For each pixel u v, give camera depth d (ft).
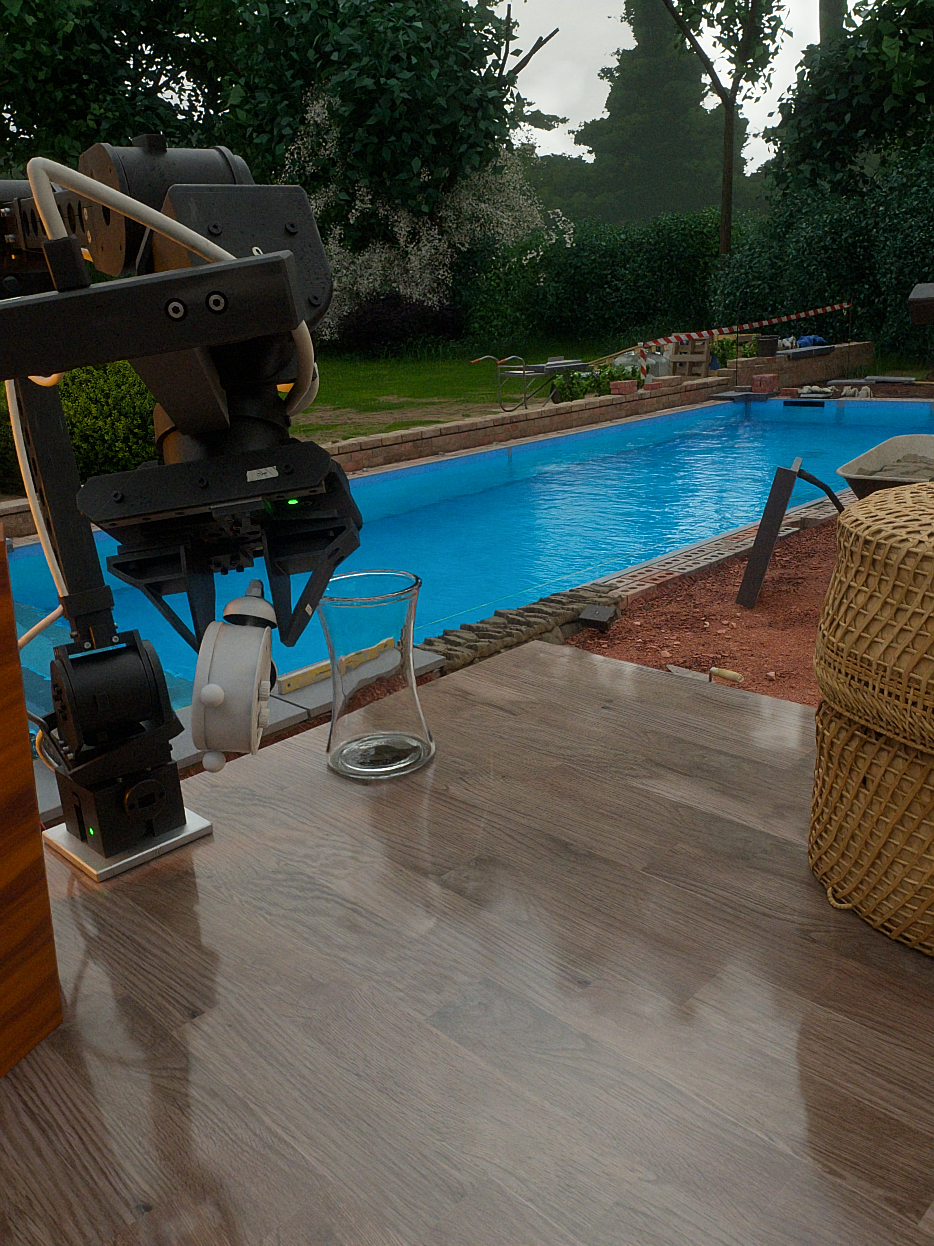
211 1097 2.107
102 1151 1.987
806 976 2.358
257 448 1.520
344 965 2.507
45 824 8.726
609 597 14.098
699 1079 2.071
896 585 2.276
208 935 2.666
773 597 14.457
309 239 1.420
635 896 2.716
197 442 1.500
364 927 2.657
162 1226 1.812
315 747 3.787
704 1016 2.250
